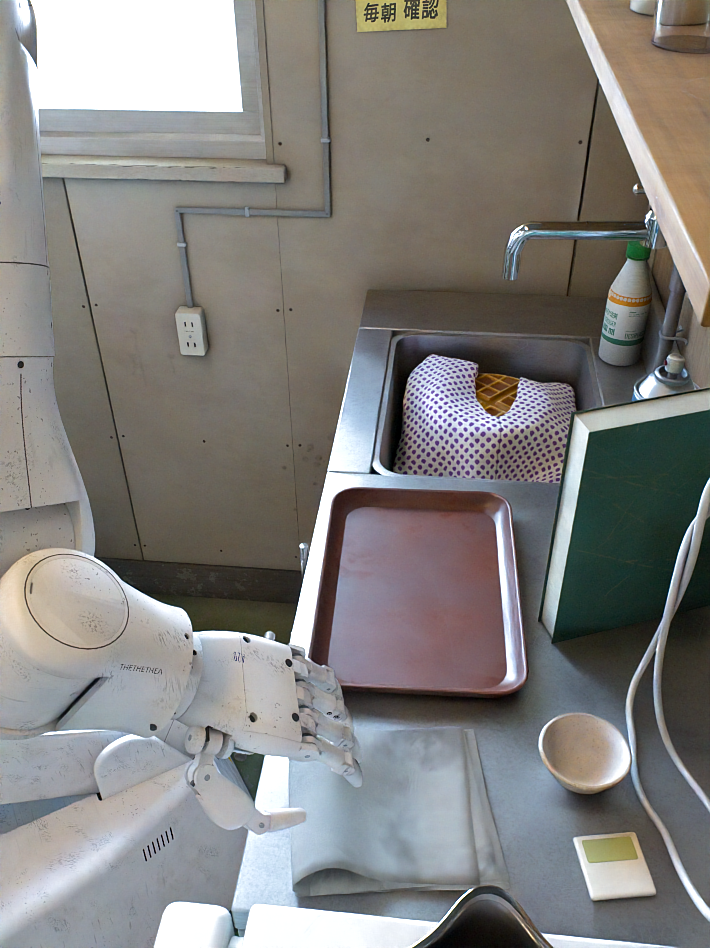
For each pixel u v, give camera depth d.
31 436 0.505
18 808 1.317
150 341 1.678
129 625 0.496
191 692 0.534
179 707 0.535
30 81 0.496
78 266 1.600
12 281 0.485
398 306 1.486
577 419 0.763
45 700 0.487
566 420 1.299
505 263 1.129
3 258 0.480
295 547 1.954
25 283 0.492
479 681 0.856
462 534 1.024
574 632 0.896
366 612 0.930
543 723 0.821
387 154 1.420
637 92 0.594
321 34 1.317
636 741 0.798
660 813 0.748
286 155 1.438
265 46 1.342
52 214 1.545
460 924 0.428
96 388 1.757
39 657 0.457
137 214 1.528
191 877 1.297
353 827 0.717
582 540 0.818
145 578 2.058
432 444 1.288
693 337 1.125
